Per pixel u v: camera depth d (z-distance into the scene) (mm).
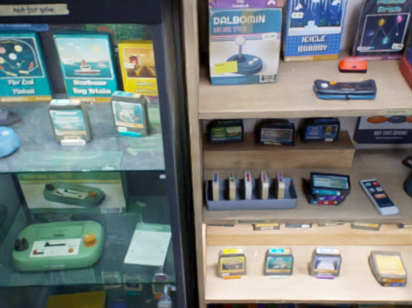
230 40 997
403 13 1072
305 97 1010
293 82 1065
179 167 1422
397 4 1060
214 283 1383
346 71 1091
